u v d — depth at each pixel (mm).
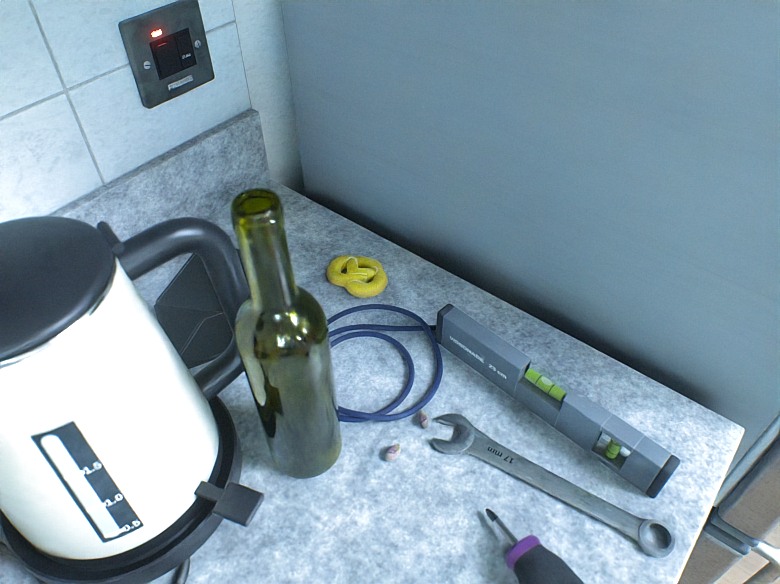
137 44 543
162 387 371
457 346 543
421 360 552
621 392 525
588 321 593
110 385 329
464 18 488
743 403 525
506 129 525
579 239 542
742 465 583
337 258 635
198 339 562
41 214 552
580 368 544
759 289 455
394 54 558
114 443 344
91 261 323
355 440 494
